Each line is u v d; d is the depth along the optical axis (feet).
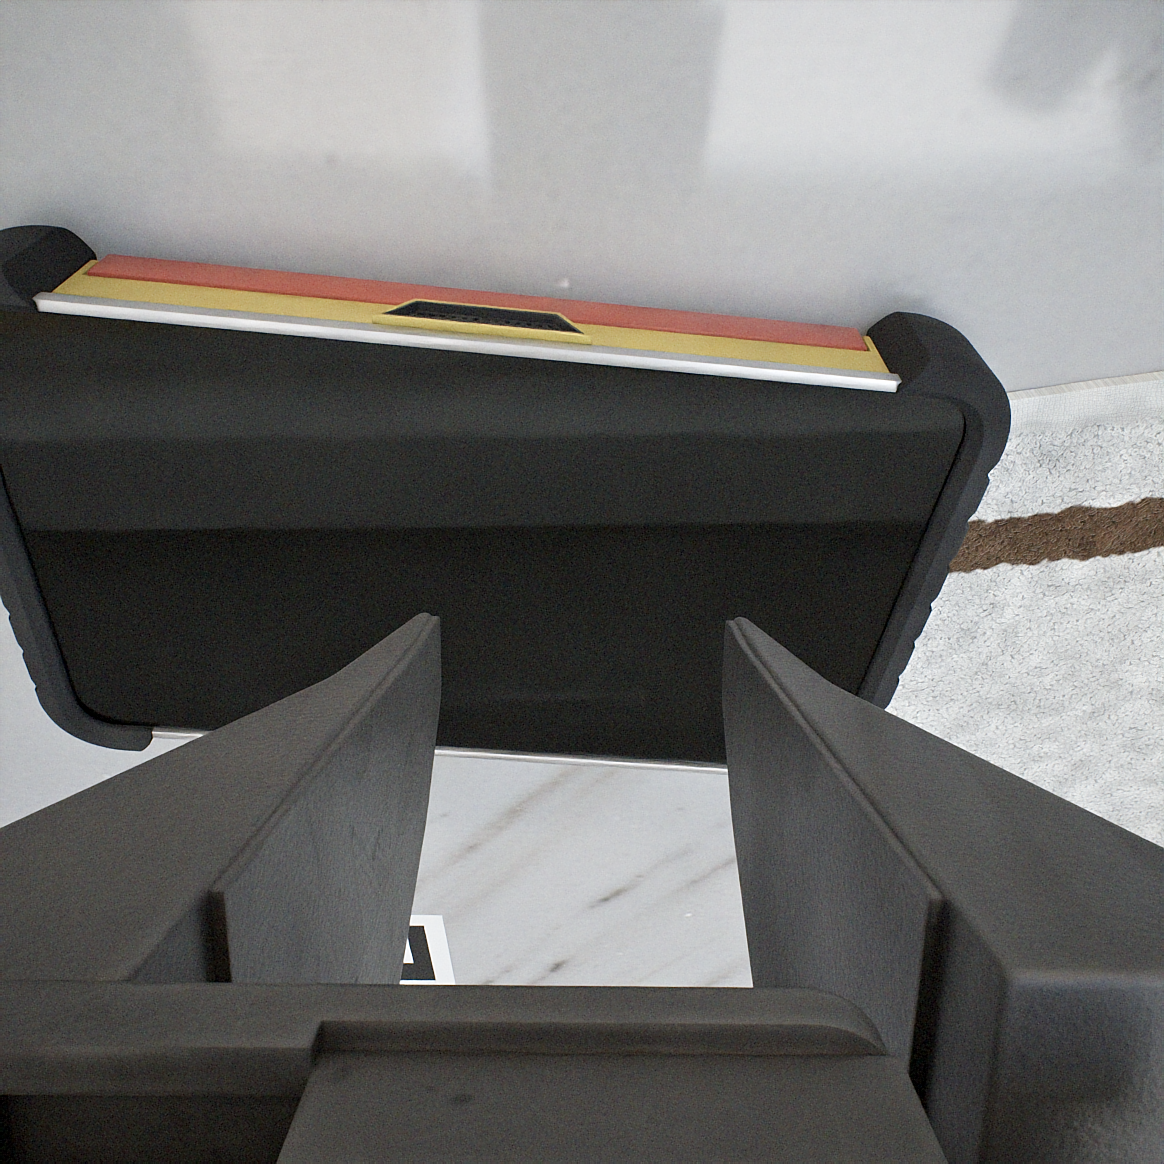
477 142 0.652
